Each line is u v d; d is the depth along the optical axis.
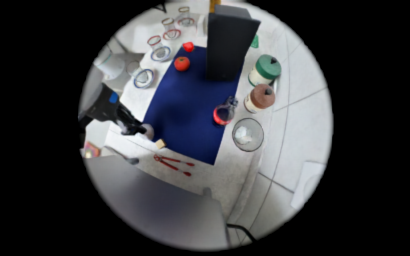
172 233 0.091
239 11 0.166
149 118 0.340
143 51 0.941
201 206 0.173
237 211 0.261
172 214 0.127
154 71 0.353
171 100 0.350
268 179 0.211
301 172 0.125
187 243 0.082
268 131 0.287
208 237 0.099
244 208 0.246
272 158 0.229
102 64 0.387
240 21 0.140
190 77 0.365
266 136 0.285
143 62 0.384
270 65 0.263
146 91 0.360
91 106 0.122
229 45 0.203
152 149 0.326
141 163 0.318
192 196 0.200
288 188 0.144
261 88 0.266
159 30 0.631
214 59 0.254
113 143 0.327
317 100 0.135
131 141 0.330
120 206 0.095
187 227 0.110
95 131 1.208
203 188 0.306
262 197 0.201
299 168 0.139
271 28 0.397
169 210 0.133
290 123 0.203
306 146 0.140
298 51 0.203
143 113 0.346
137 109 0.349
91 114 0.129
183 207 0.153
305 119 0.159
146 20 0.536
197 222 0.126
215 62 0.265
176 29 0.402
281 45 0.309
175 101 0.349
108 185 0.118
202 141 0.328
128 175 0.176
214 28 0.162
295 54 0.217
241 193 0.292
